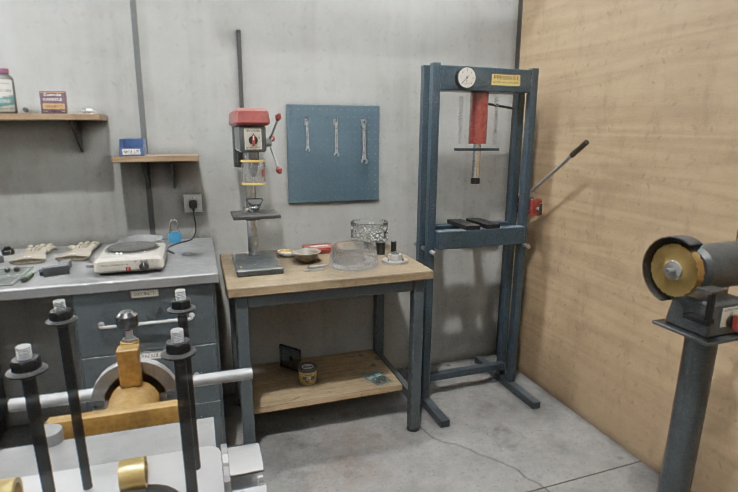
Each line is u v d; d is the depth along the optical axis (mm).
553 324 2729
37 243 2312
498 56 2843
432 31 2689
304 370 2458
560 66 2532
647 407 2163
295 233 2696
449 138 2859
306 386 2473
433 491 2032
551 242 2699
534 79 2466
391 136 2747
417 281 2268
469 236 2505
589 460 2222
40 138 2223
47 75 2178
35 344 2404
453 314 3132
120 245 2007
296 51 2491
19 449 586
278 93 2509
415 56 2690
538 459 2232
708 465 1901
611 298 2322
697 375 1494
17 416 2449
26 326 2374
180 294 475
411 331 2341
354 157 2690
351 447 2319
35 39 2134
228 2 2344
